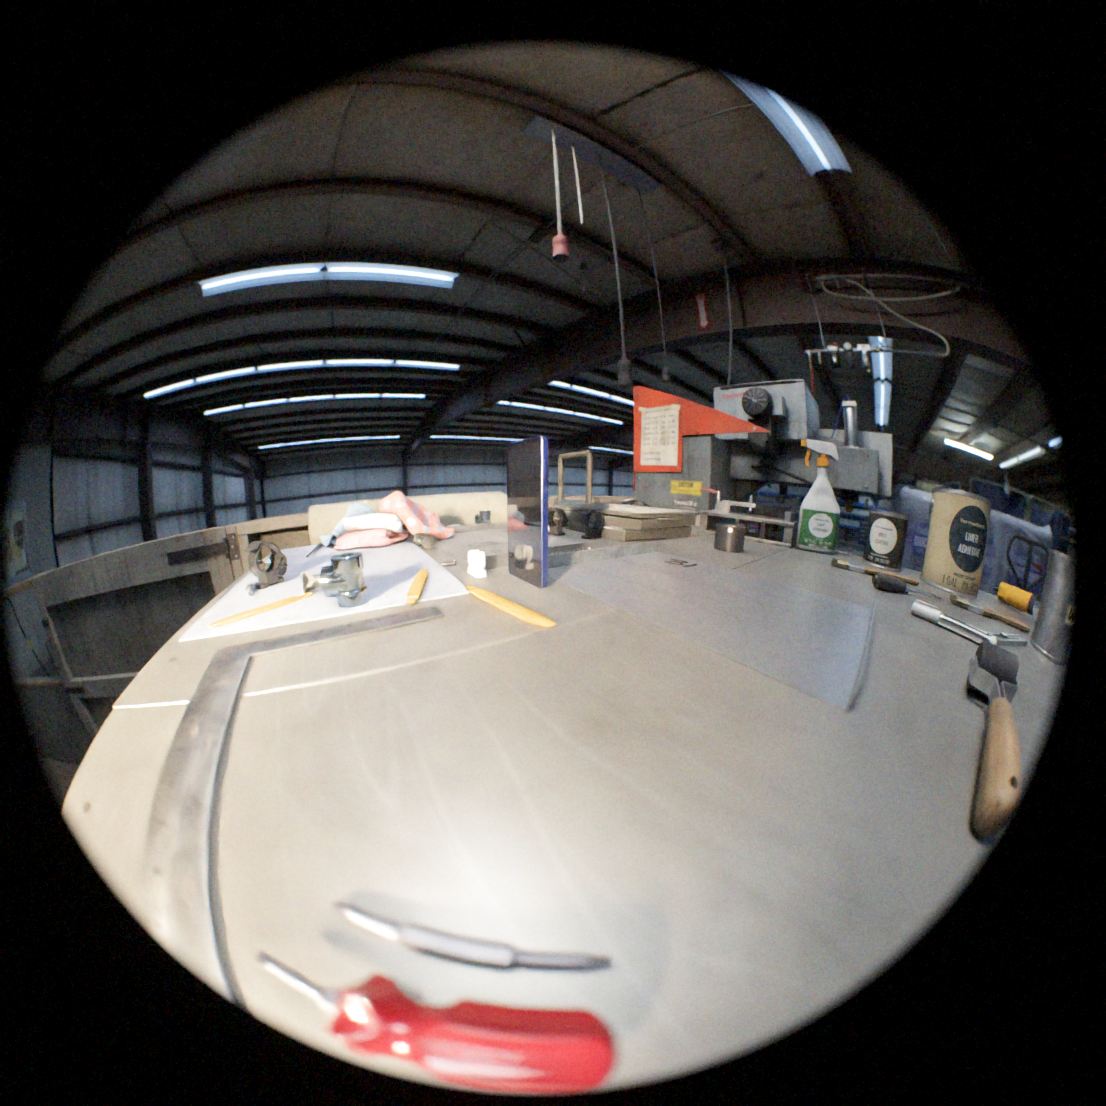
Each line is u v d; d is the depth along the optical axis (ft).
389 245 4.828
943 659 0.363
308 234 3.228
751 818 0.241
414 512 1.982
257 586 1.012
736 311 5.297
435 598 0.994
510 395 15.768
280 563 1.112
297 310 6.396
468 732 0.432
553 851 0.244
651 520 2.040
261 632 0.681
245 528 2.322
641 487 4.708
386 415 30.441
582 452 3.586
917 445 9.947
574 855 0.238
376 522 1.877
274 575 1.082
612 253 5.251
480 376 18.582
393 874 0.196
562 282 7.499
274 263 3.550
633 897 0.181
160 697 0.312
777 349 8.833
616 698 0.513
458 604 0.958
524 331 11.206
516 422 40.204
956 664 0.315
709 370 13.826
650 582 1.163
